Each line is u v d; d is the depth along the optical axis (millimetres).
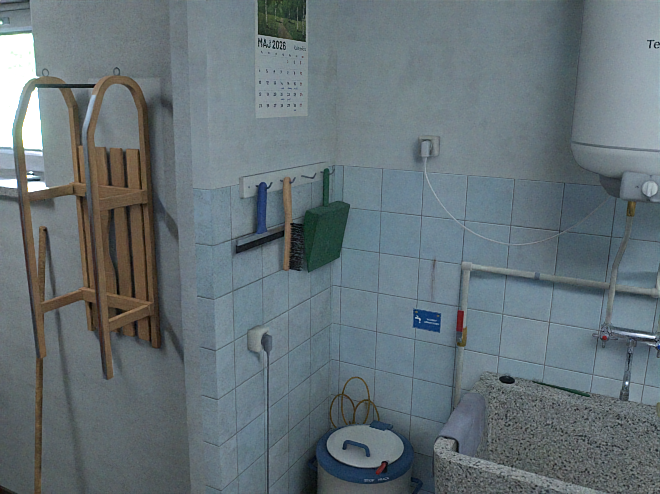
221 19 1583
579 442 1929
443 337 2204
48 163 2088
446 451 1651
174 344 1990
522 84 1900
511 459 2040
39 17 1965
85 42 1895
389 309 2281
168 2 1719
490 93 1951
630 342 1834
